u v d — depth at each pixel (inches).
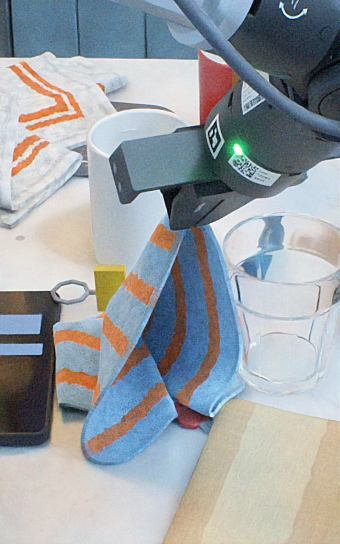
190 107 47.91
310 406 34.08
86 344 35.23
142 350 34.98
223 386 33.37
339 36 22.47
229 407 33.60
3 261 39.75
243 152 26.64
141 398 33.85
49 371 34.73
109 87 48.40
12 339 35.88
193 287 33.96
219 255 31.98
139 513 30.92
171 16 21.08
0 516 30.83
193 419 33.48
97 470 32.16
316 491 31.20
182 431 33.33
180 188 31.29
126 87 49.30
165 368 34.84
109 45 76.93
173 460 32.44
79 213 41.96
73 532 30.40
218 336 33.83
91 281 38.84
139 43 76.76
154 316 35.74
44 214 41.93
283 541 29.88
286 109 21.56
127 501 31.25
